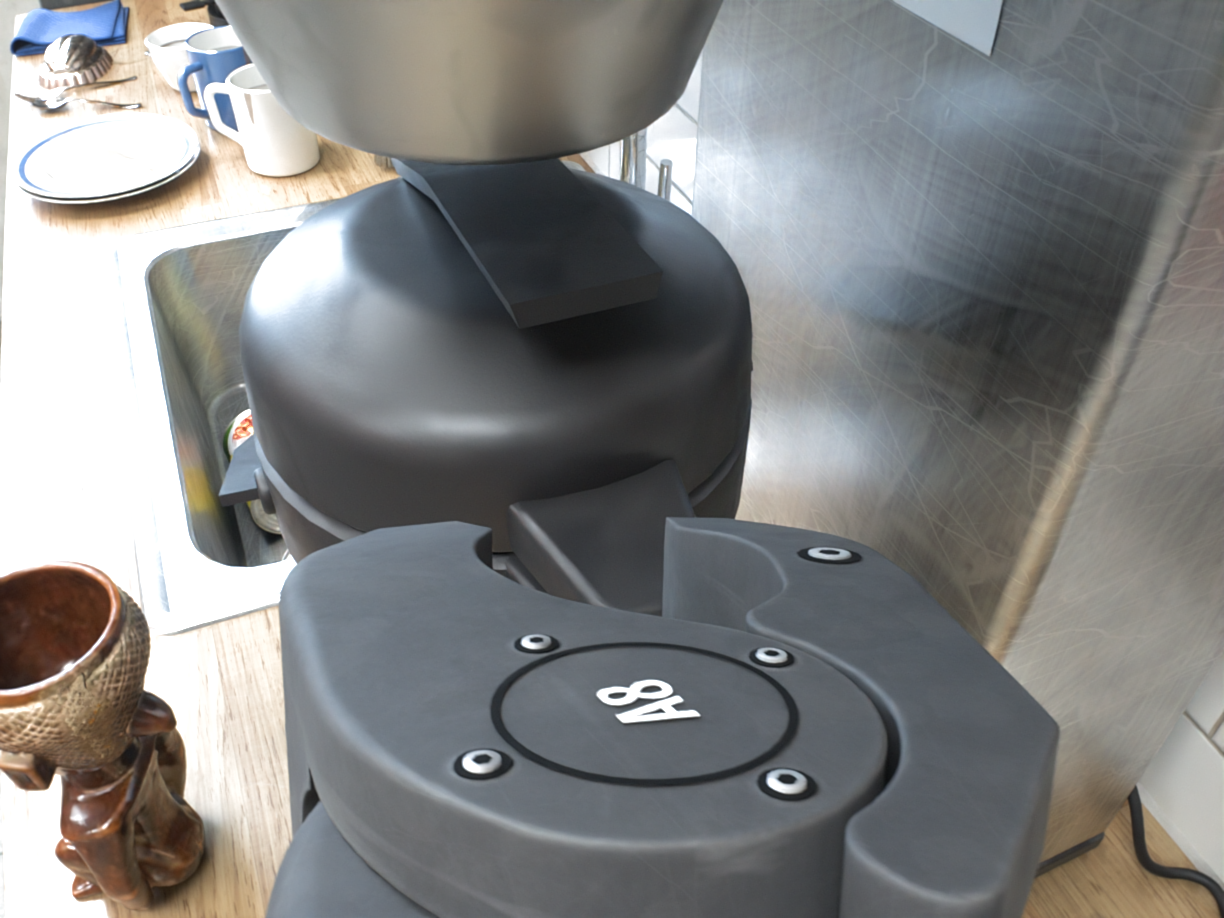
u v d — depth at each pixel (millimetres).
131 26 1461
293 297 298
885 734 87
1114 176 256
